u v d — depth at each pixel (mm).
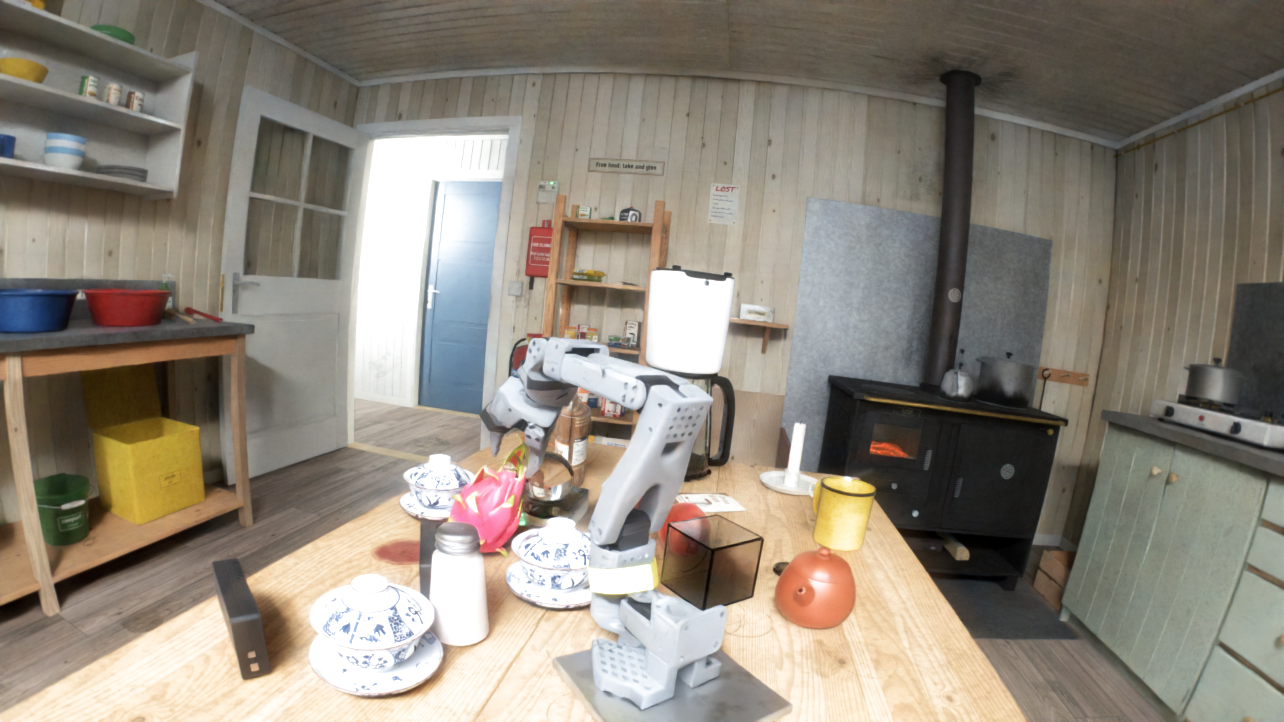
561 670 438
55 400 1497
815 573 549
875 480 2177
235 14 1973
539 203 2958
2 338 970
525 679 431
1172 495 1353
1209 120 1656
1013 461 2059
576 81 2844
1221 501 1136
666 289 990
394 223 4560
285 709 331
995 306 2606
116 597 1308
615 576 448
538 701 405
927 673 467
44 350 1103
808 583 547
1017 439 2046
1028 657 1626
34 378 1400
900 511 2172
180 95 1679
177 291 2059
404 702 374
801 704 425
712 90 2740
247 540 1915
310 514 2283
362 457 3202
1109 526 1663
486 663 445
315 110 2731
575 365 478
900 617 579
